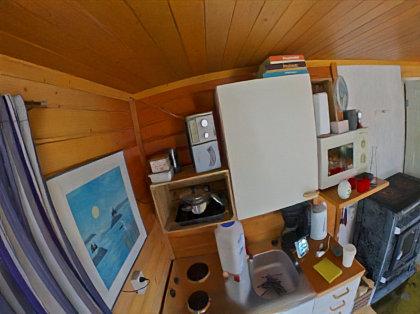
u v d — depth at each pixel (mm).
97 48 414
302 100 840
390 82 1146
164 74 872
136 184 1022
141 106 1118
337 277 782
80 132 569
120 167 823
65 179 439
